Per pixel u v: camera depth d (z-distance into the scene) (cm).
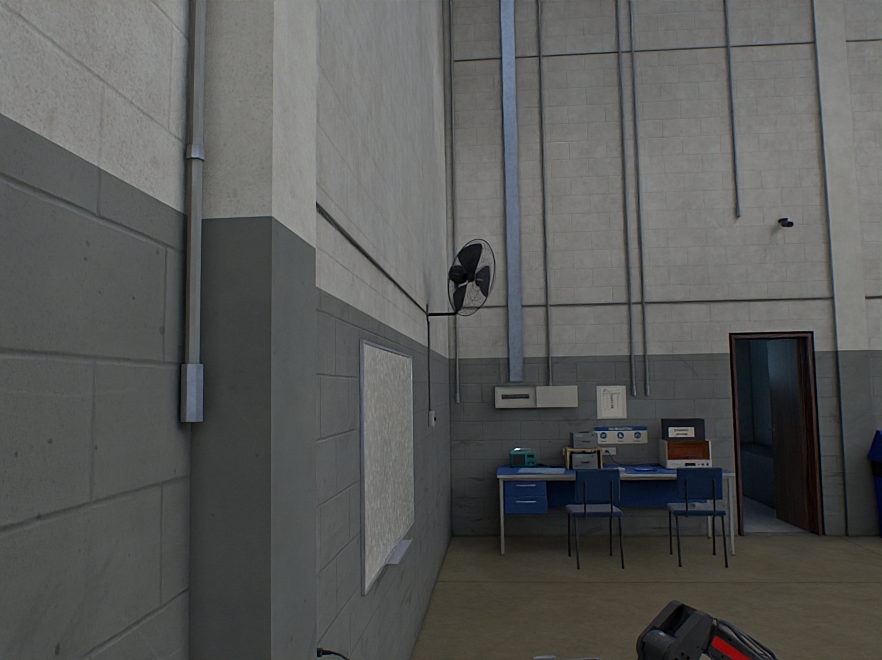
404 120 426.7
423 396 495.2
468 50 764.5
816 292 710.6
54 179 87.4
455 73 763.6
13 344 79.3
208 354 125.4
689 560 605.0
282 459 129.3
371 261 305.6
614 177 738.7
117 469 100.4
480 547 670.4
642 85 744.2
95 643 93.6
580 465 672.4
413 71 479.8
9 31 79.5
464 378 735.2
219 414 124.3
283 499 129.2
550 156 746.7
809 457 708.7
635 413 716.7
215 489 123.3
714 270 721.5
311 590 146.2
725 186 727.6
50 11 87.0
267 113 128.2
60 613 86.4
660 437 712.5
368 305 296.3
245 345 125.0
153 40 113.7
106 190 99.2
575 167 743.3
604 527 710.0
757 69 734.7
